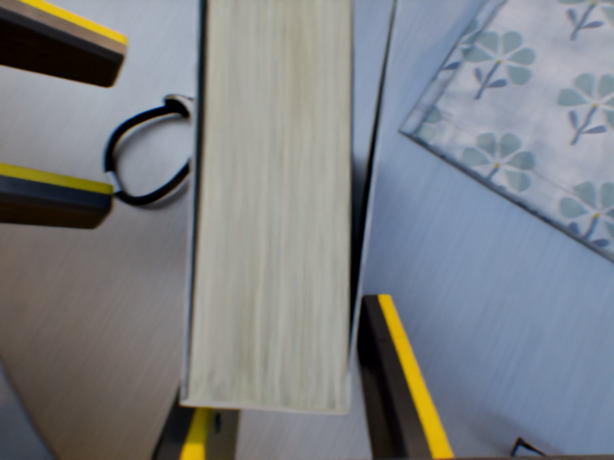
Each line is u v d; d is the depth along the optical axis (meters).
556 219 0.240
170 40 0.294
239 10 0.087
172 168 0.276
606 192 0.240
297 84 0.083
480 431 0.228
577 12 0.262
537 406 0.227
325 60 0.083
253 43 0.086
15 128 0.294
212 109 0.084
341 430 0.235
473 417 0.229
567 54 0.257
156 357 0.254
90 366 0.257
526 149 0.249
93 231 0.274
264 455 0.237
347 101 0.081
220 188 0.080
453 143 0.254
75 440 0.250
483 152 0.251
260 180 0.080
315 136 0.080
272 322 0.075
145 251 0.267
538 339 0.233
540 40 0.261
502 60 0.261
